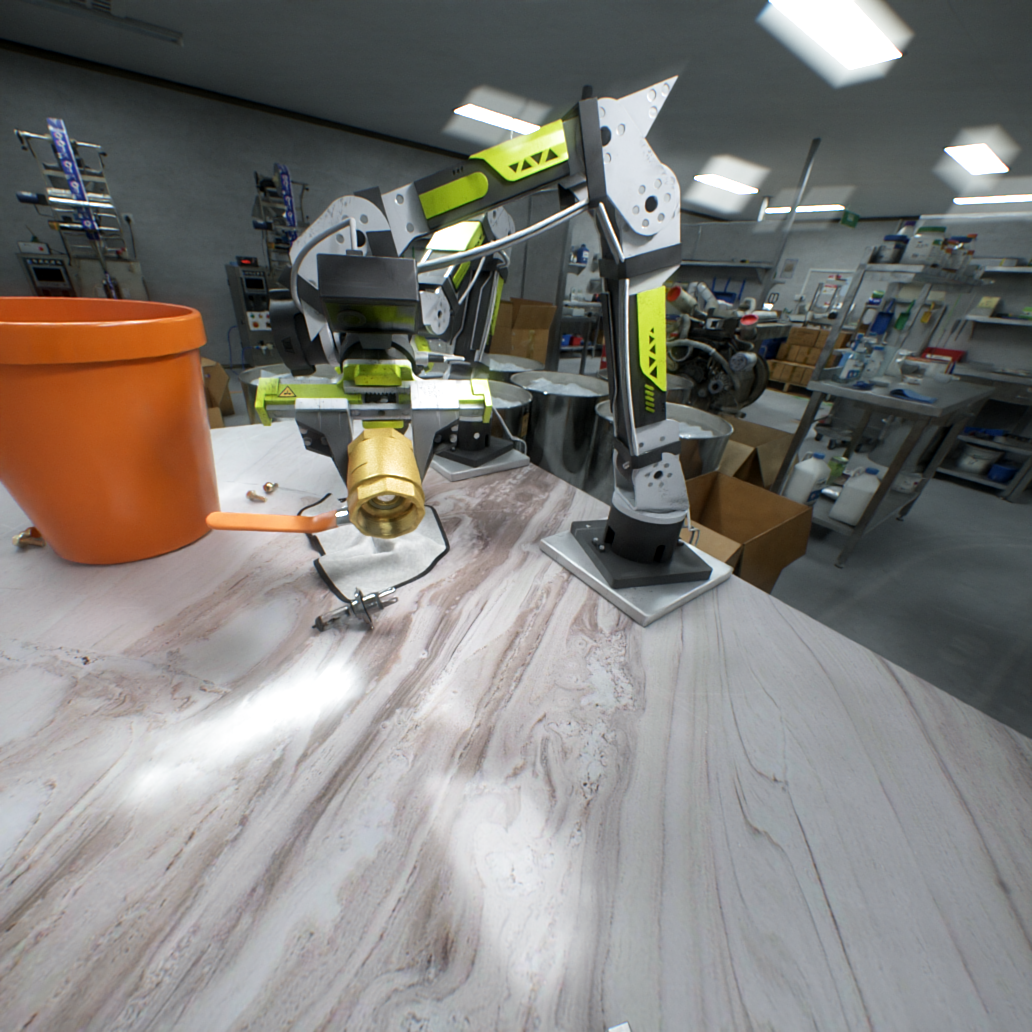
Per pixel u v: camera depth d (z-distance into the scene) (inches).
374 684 16.01
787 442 101.06
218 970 9.37
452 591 20.95
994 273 128.02
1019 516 113.53
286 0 95.84
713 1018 9.27
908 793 13.85
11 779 12.36
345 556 21.53
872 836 12.66
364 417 14.78
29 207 143.35
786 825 12.76
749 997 9.58
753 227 174.01
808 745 15.09
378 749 13.88
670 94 127.11
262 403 13.12
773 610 21.42
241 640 17.38
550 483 32.72
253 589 20.06
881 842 12.54
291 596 19.83
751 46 99.04
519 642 18.35
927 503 116.74
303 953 9.69
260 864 11.05
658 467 19.67
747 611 21.21
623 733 14.99
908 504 104.16
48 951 9.44
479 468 32.63
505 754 14.03
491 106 147.43
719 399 122.99
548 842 11.94
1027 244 122.08
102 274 135.36
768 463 94.76
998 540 100.66
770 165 188.77
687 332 124.87
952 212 251.23
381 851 11.48
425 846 11.65
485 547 24.50
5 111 132.67
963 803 13.70
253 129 165.76
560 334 161.53
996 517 111.93
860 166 180.02
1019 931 10.95
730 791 13.51
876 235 286.18
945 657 65.59
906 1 80.32
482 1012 9.11
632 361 17.05
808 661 18.58
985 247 128.18
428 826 12.07
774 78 112.79
